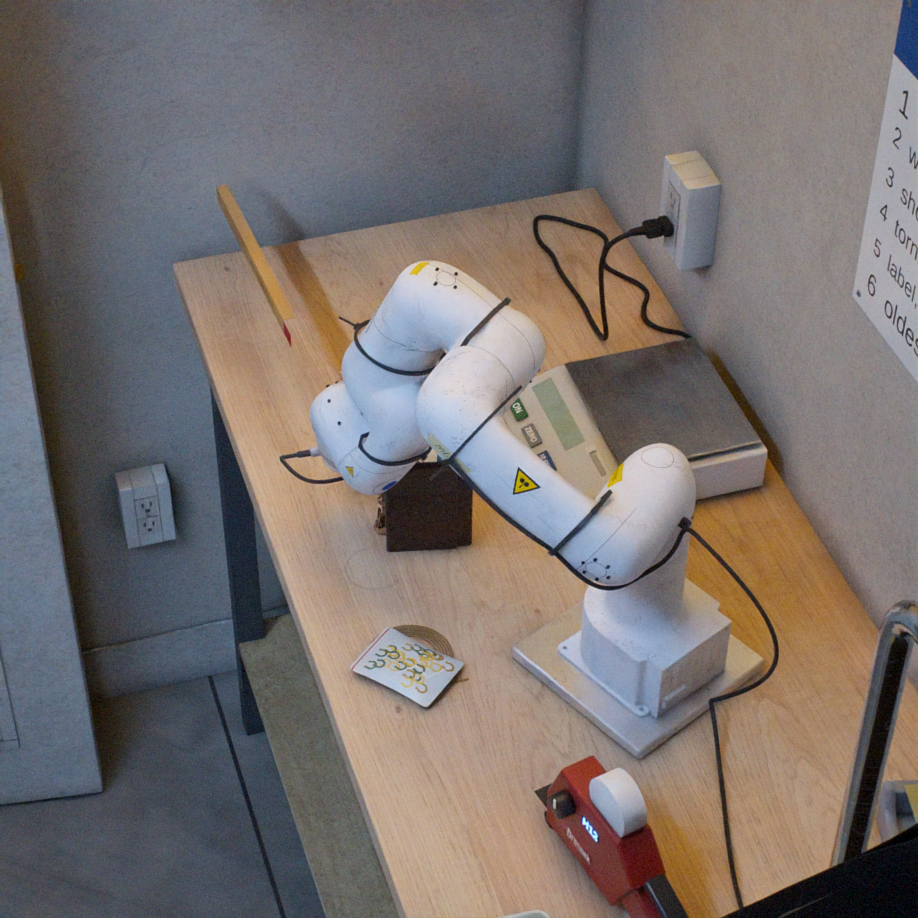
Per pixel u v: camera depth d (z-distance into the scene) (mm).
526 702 2159
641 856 1897
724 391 2427
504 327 1987
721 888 1985
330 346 2596
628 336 2615
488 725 2135
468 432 1918
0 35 2520
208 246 2823
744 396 2480
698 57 2404
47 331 2833
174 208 2765
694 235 2454
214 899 3053
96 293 2817
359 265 2722
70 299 2810
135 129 2666
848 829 1534
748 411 2477
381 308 2039
